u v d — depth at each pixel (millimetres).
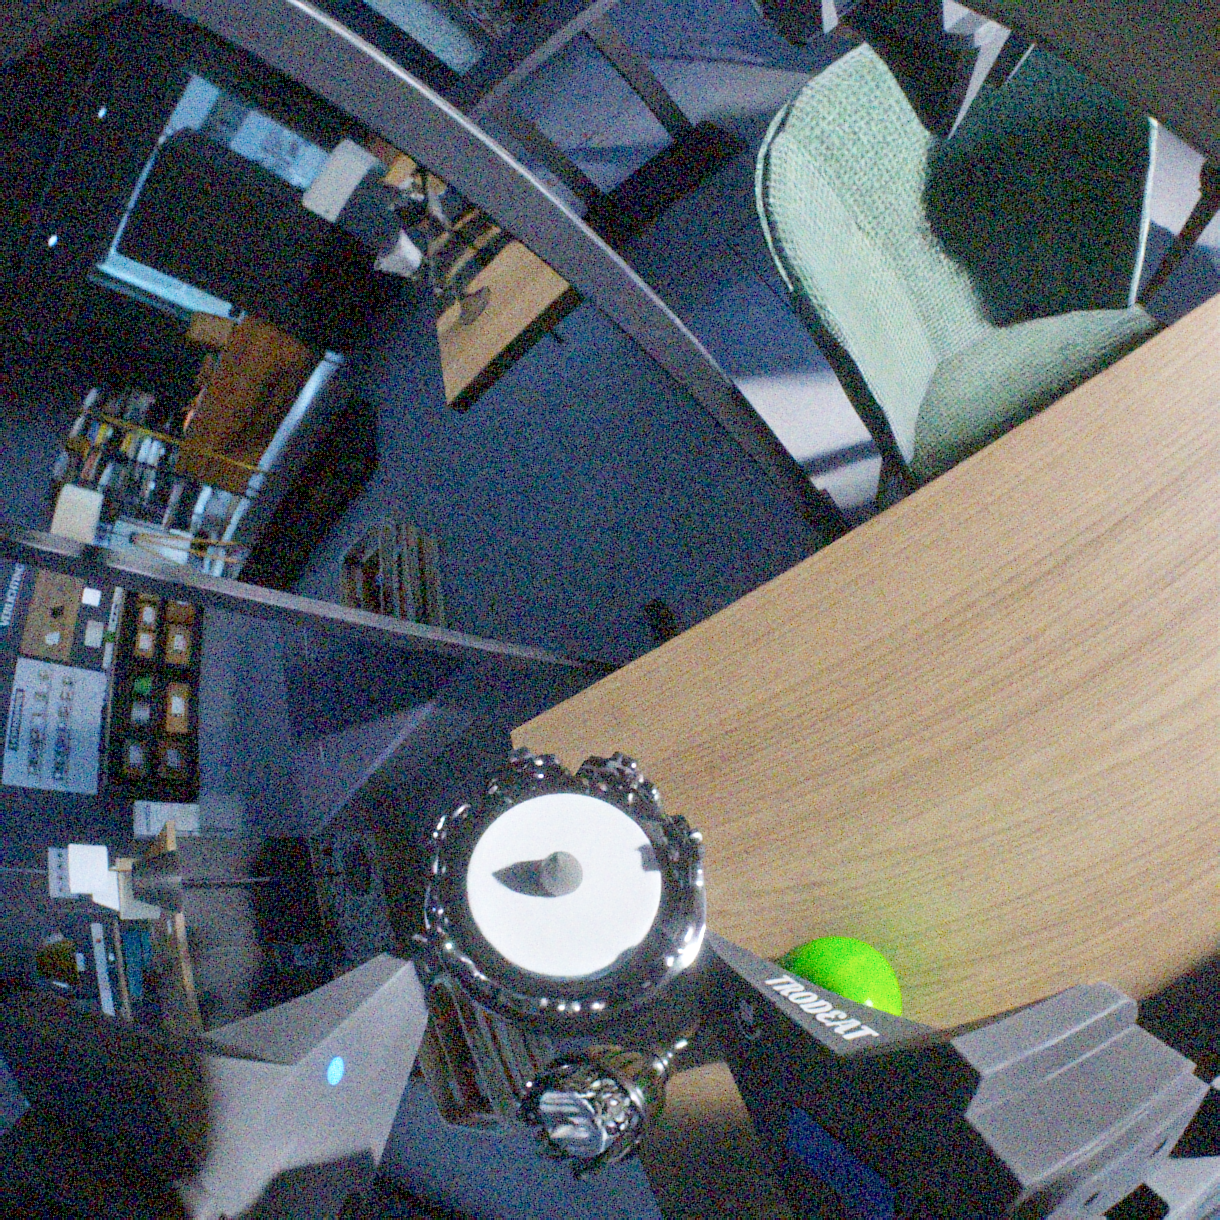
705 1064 278
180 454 319
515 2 2571
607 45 1112
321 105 172
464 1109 1130
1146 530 195
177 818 3642
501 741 1272
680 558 697
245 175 186
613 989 90
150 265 200
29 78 74
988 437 500
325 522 443
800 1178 53
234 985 1569
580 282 315
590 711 392
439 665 983
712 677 339
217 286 233
